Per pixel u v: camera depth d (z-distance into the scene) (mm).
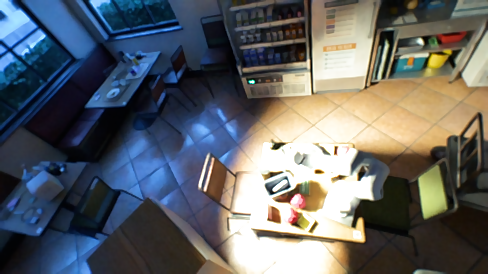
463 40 2511
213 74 3400
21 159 3010
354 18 2292
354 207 1189
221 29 3281
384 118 2734
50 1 3364
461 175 1831
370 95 2997
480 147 1608
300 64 2879
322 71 2850
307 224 1557
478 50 2466
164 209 1906
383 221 1678
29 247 2892
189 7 3270
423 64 2803
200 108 3705
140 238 1742
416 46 2569
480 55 2437
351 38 2457
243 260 2180
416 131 2532
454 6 2227
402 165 2346
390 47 2736
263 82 3169
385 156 2448
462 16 2227
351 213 1489
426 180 1584
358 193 1176
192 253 1577
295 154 1313
